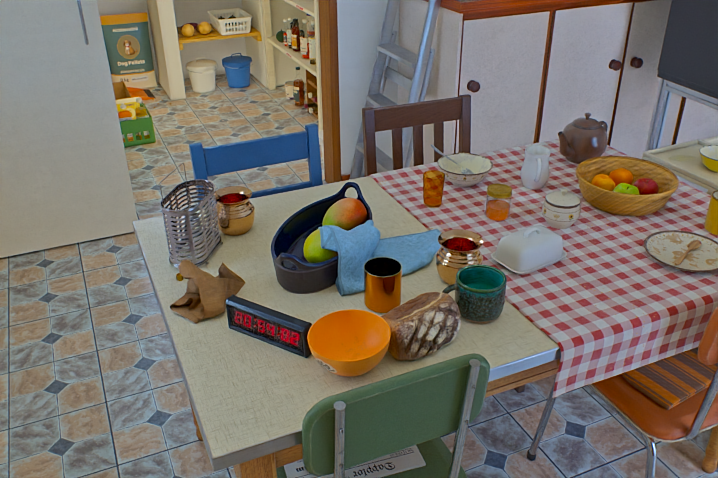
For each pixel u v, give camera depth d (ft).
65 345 8.443
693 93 9.779
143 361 8.166
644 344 4.784
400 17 11.203
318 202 5.743
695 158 7.031
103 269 9.970
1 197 9.827
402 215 6.054
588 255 5.424
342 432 3.638
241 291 5.033
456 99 7.366
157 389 7.739
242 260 5.413
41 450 6.965
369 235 5.209
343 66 11.248
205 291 4.749
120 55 16.907
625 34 10.953
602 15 10.598
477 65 10.080
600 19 10.617
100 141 10.039
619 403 5.441
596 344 4.536
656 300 4.853
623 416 5.454
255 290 5.043
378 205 6.228
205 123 15.262
